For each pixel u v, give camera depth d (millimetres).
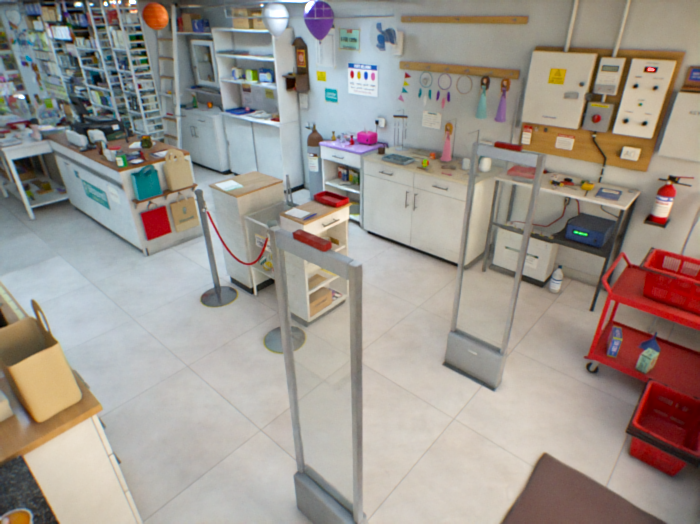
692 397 2418
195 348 3186
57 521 1219
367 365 3019
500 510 2143
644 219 3399
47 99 5840
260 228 3609
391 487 2251
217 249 4494
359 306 1303
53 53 7795
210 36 5722
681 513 2122
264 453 2429
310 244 1319
